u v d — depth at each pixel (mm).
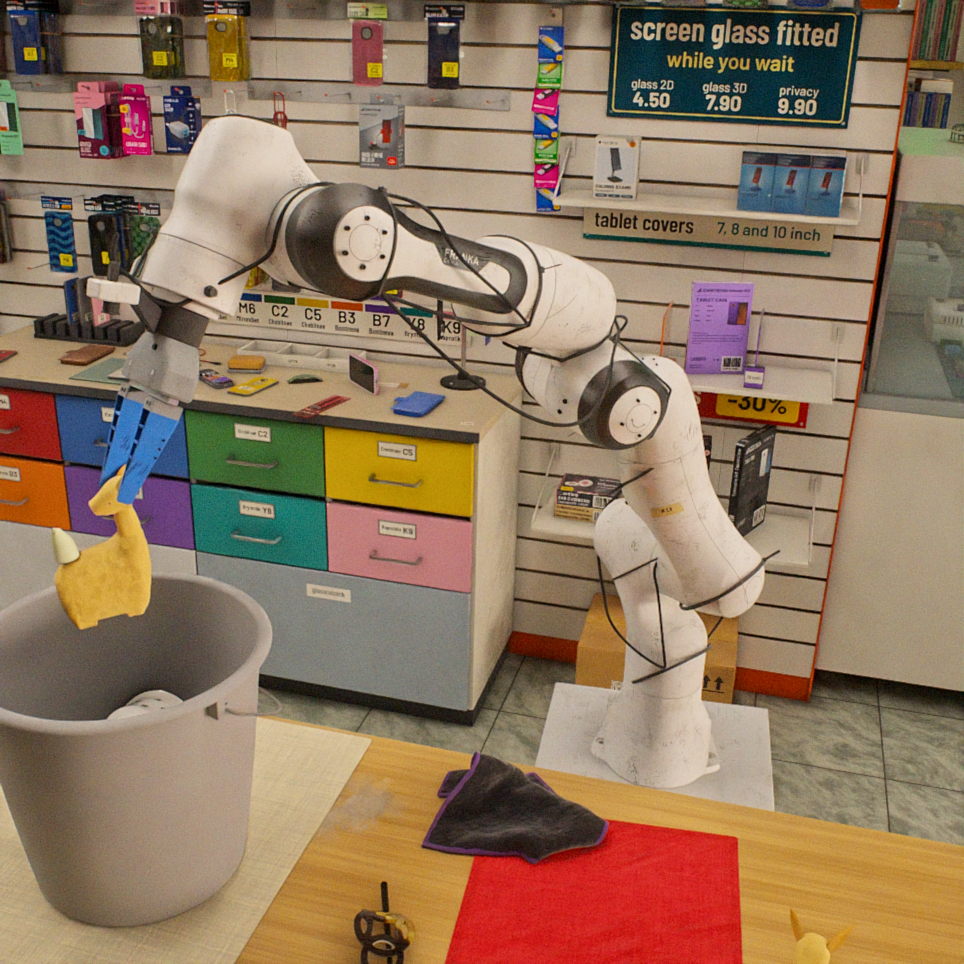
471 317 1131
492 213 2848
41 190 3159
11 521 3065
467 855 1188
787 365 2773
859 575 2944
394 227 983
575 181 2749
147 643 1217
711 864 1182
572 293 1181
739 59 2539
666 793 1292
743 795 1560
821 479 2856
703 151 2641
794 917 928
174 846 1040
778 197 2469
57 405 2870
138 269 1016
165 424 990
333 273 966
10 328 3365
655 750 1560
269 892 1129
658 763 1564
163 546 2946
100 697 1217
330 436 2684
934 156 2545
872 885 1158
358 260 965
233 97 2767
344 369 2951
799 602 2996
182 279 979
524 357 1328
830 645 3039
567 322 1190
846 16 2447
